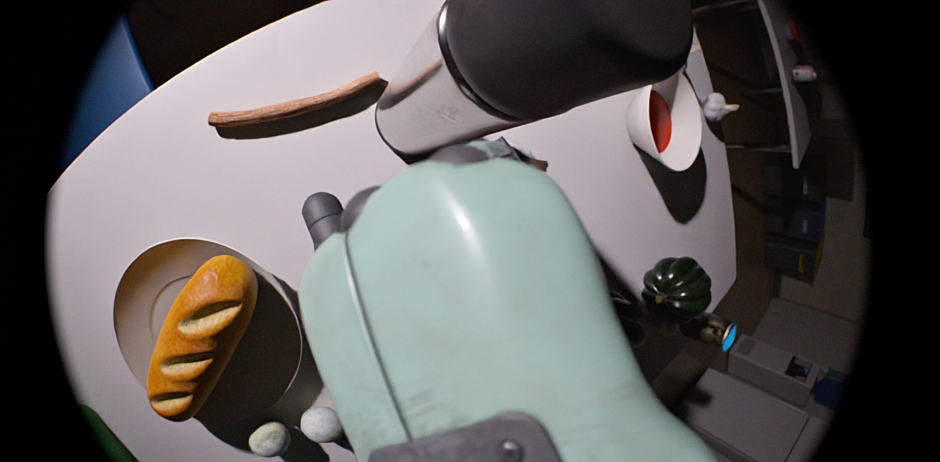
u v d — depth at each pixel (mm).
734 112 1861
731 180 1945
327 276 59
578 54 77
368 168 299
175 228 236
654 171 464
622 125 419
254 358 280
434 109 161
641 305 510
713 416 1895
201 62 216
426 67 139
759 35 1815
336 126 280
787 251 2288
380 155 301
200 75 219
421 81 151
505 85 108
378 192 57
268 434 269
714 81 1692
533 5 72
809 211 1921
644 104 352
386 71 287
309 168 277
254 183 260
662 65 76
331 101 263
